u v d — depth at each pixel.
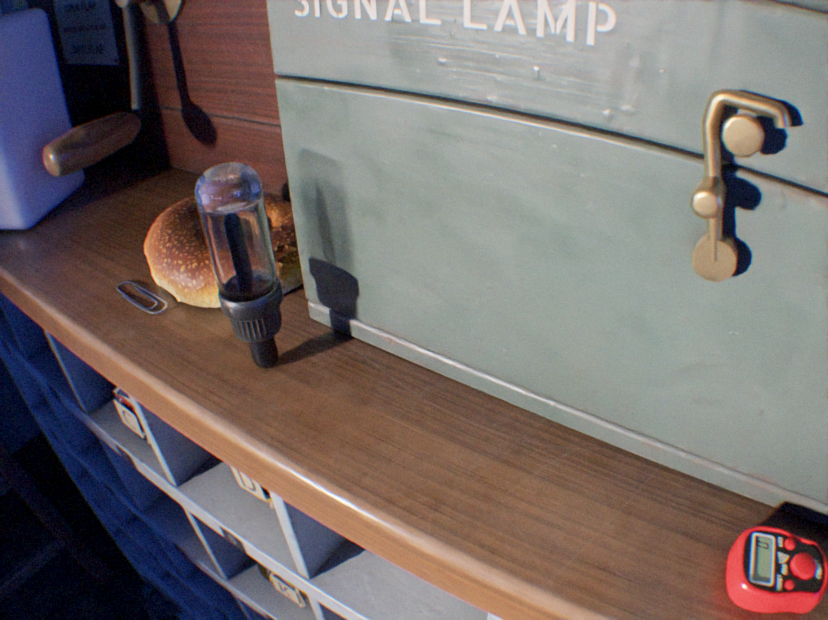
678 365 0.180
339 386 0.249
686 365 0.179
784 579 0.149
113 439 0.437
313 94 0.210
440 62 0.174
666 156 0.150
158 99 0.416
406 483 0.207
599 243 0.176
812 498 0.172
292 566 0.351
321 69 0.202
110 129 0.351
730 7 0.118
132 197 0.412
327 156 0.222
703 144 0.135
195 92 0.388
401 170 0.206
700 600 0.160
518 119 0.170
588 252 0.180
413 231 0.217
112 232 0.369
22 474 0.890
